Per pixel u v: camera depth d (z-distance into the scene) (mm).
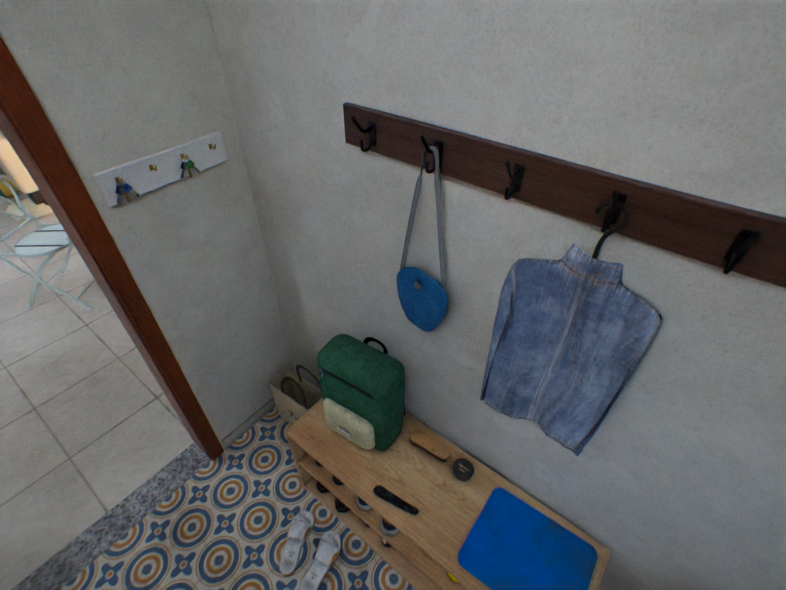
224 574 1671
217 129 1353
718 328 757
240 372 1934
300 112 1165
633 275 806
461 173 913
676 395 882
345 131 1068
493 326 1045
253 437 2123
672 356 842
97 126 1092
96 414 2227
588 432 1024
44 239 2679
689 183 669
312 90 1091
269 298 1880
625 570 1321
